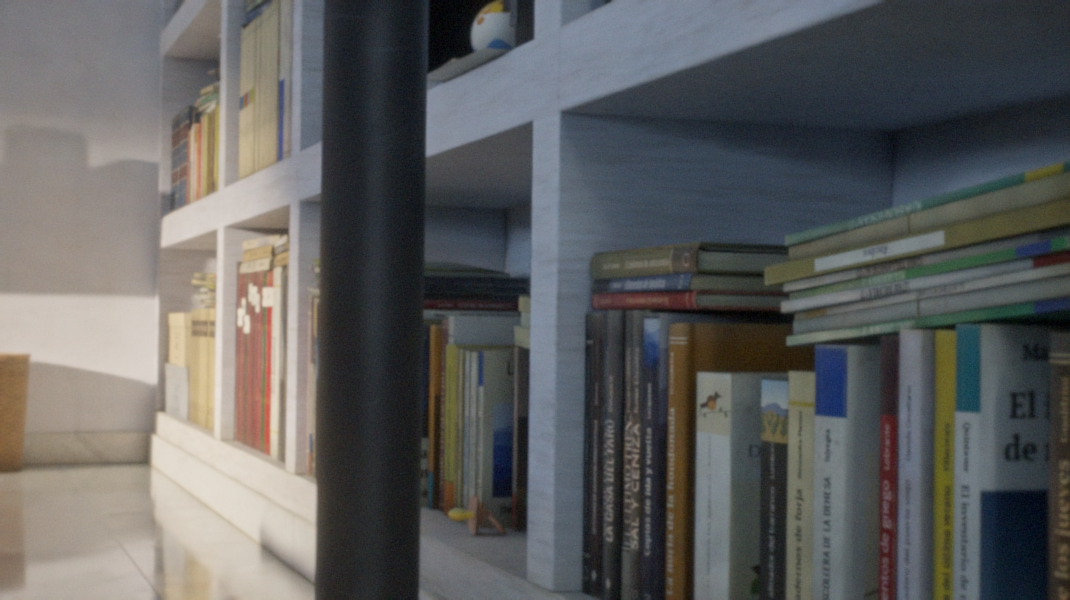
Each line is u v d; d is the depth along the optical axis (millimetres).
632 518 1288
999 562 864
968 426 867
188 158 3832
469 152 1744
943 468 898
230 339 3152
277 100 2775
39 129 4095
